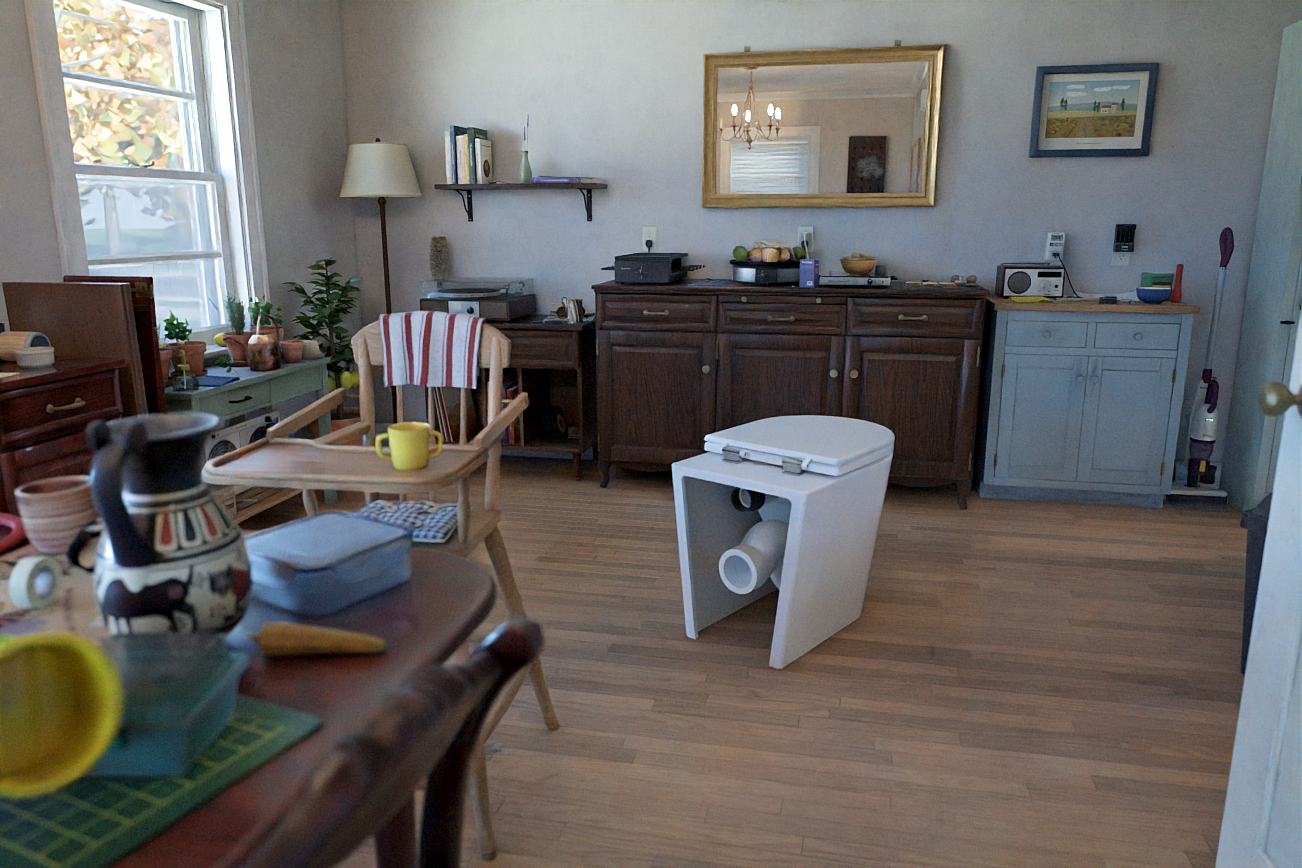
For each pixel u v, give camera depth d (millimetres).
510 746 2135
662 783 1994
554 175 4402
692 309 3880
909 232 4118
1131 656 2565
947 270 4119
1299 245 3476
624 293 4332
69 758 625
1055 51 3842
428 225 4591
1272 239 3637
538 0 4242
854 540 2640
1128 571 3178
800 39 4040
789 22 4035
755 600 2944
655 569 3206
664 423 4015
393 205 4607
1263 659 1454
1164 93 3791
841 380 3810
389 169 4175
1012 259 4051
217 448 3638
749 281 3877
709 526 2750
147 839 645
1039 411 3821
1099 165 3899
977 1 3863
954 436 3771
